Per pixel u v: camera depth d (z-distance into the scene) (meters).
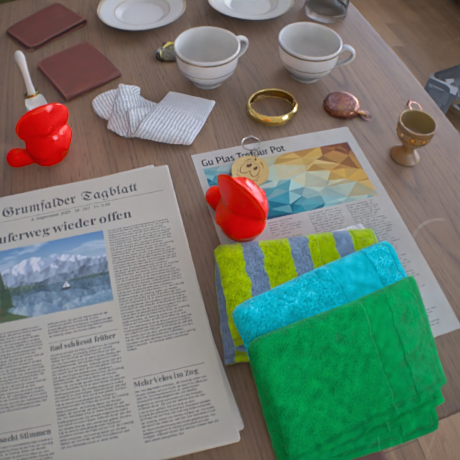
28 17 0.783
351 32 0.786
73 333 0.468
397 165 0.618
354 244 0.508
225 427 0.422
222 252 0.497
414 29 2.129
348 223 0.564
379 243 0.490
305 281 0.459
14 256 0.515
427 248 0.547
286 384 0.416
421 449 1.119
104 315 0.480
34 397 0.431
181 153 0.619
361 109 0.676
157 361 0.455
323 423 0.416
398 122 0.582
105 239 0.530
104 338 0.466
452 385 0.457
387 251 0.480
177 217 0.548
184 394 0.438
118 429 0.418
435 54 2.023
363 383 0.426
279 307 0.444
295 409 0.415
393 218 0.569
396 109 0.679
